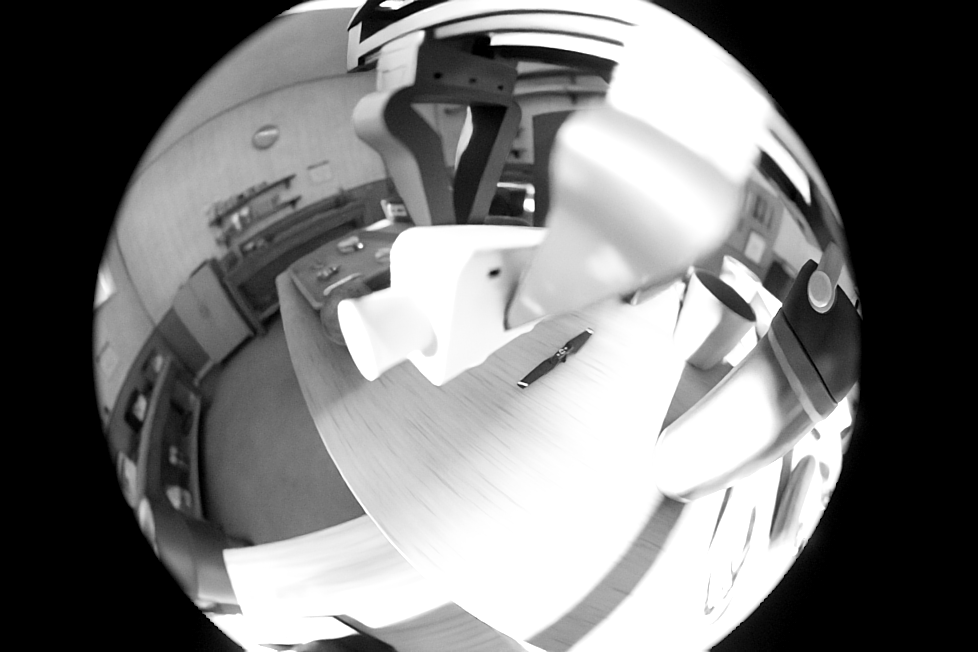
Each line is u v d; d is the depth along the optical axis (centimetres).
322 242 228.6
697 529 7.3
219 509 46.2
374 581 13.9
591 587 7.2
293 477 80.4
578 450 15.3
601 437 15.7
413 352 5.7
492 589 8.4
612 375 19.9
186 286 79.3
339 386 21.2
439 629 9.6
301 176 157.6
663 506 10.1
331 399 20.1
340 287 22.4
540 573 8.9
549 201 33.4
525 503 12.9
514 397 19.4
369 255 47.1
